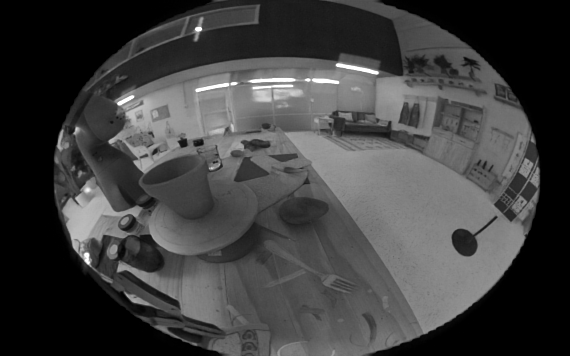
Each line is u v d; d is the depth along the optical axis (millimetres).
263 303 134
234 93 6127
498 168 989
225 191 249
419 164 2155
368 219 1143
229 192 246
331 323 93
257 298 143
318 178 477
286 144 823
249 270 197
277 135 1042
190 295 121
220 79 2735
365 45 1726
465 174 1780
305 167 551
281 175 447
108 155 219
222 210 203
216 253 205
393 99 3172
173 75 1708
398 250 804
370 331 59
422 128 2676
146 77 1288
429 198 1306
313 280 180
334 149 2755
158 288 109
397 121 3410
